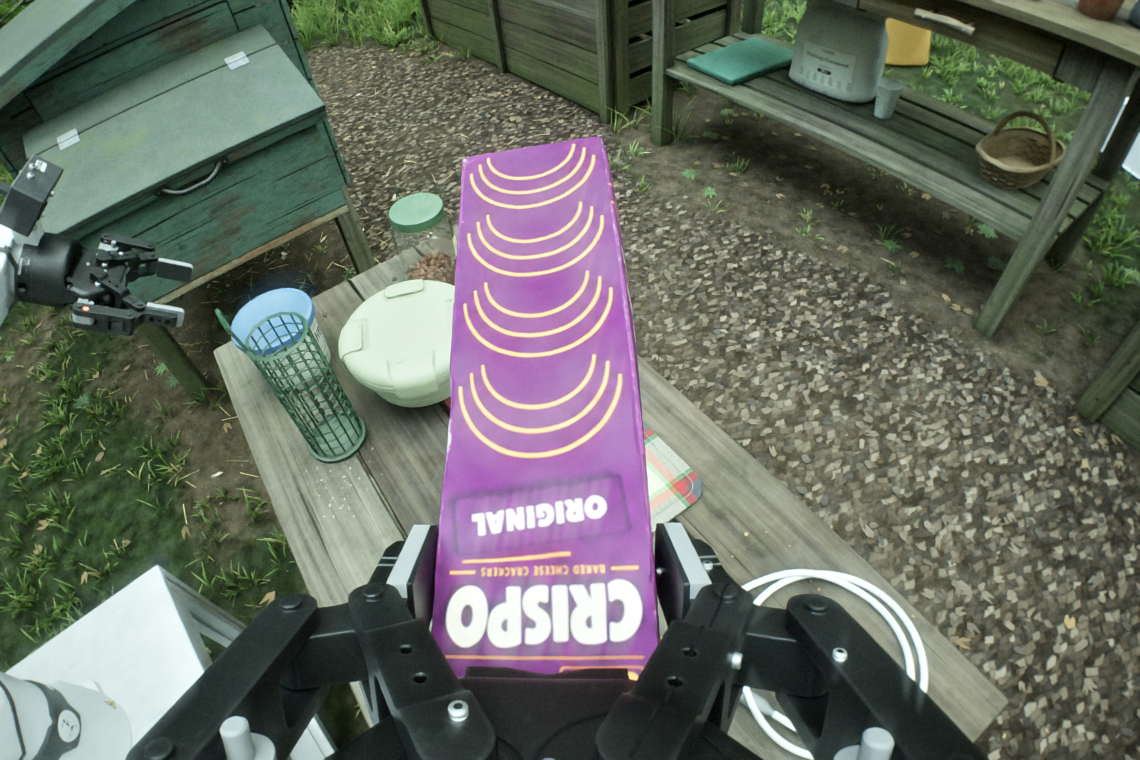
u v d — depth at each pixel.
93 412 1.937
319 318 0.900
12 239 0.520
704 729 0.090
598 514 0.165
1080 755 0.839
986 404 1.356
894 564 1.170
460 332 0.210
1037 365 1.390
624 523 0.162
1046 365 1.383
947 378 1.429
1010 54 1.089
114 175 1.098
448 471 0.183
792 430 1.432
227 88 1.198
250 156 1.179
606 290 0.204
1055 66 1.016
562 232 0.222
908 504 1.246
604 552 0.160
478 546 0.170
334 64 3.639
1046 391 1.336
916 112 1.684
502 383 0.194
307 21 4.089
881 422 1.392
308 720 0.126
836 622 0.112
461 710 0.087
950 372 1.438
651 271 1.889
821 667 0.104
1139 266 1.515
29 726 0.568
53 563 1.539
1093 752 0.834
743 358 1.602
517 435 0.183
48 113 1.192
